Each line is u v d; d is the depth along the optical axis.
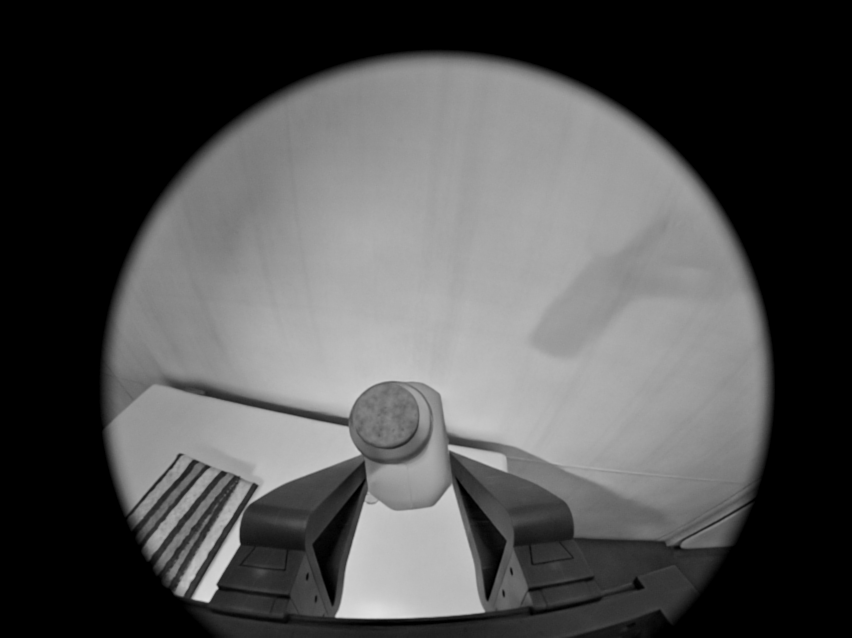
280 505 0.065
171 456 0.450
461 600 0.352
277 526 0.060
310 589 0.060
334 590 0.080
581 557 0.061
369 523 0.428
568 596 0.052
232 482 0.425
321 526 0.070
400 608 0.336
